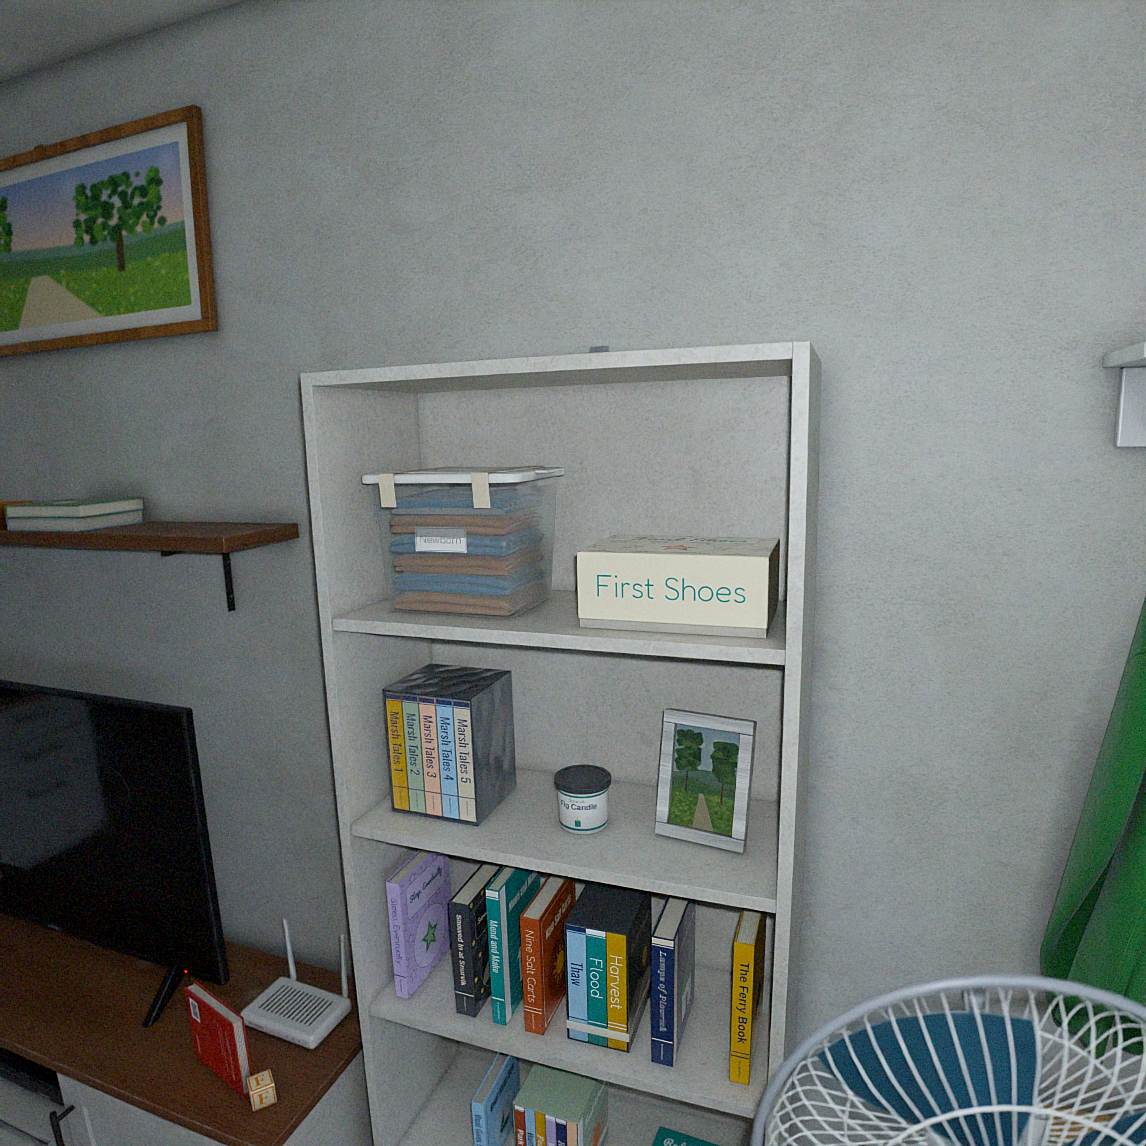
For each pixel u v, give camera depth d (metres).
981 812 1.109
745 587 0.923
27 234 1.545
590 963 1.096
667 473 1.159
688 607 0.951
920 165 0.988
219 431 1.471
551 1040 1.132
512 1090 1.327
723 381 1.106
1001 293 0.983
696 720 1.075
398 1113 1.303
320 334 1.353
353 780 1.156
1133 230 0.919
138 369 1.516
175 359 1.478
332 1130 1.334
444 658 1.356
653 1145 1.268
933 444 1.045
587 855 1.053
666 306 1.137
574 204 1.157
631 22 1.079
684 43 1.060
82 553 1.667
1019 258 0.969
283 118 1.302
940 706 1.103
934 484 1.054
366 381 1.000
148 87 1.390
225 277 1.403
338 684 1.113
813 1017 1.260
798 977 1.256
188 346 1.461
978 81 0.947
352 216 1.290
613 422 1.174
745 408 1.102
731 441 1.118
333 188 1.293
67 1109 1.328
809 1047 0.608
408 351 1.298
